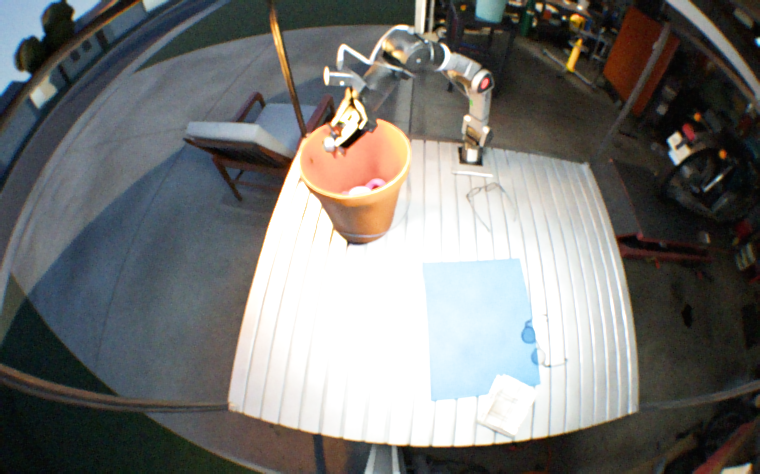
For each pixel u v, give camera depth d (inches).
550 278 28.91
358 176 32.73
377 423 21.91
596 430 42.69
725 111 58.12
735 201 34.29
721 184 37.66
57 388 4.60
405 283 29.14
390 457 37.13
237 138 46.25
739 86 6.76
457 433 21.14
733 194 34.43
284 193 35.42
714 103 62.40
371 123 17.74
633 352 23.10
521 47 140.34
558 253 30.52
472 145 34.12
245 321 26.78
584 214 33.47
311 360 24.99
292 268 30.03
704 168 41.14
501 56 129.15
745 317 44.41
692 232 49.09
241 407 22.01
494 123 95.44
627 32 79.92
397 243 31.55
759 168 22.42
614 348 23.80
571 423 20.20
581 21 128.03
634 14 69.25
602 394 21.25
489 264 30.01
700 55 56.59
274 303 27.93
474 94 26.75
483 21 75.53
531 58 131.94
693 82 72.56
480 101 26.91
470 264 30.07
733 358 38.08
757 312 42.39
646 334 53.40
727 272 58.44
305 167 24.80
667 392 42.57
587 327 25.55
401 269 30.46
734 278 56.10
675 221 51.12
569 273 29.52
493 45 137.53
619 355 23.25
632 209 53.32
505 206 34.08
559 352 24.48
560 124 97.86
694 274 60.74
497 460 42.95
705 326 49.66
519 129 94.27
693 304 55.01
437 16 144.71
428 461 39.18
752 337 37.36
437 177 36.47
